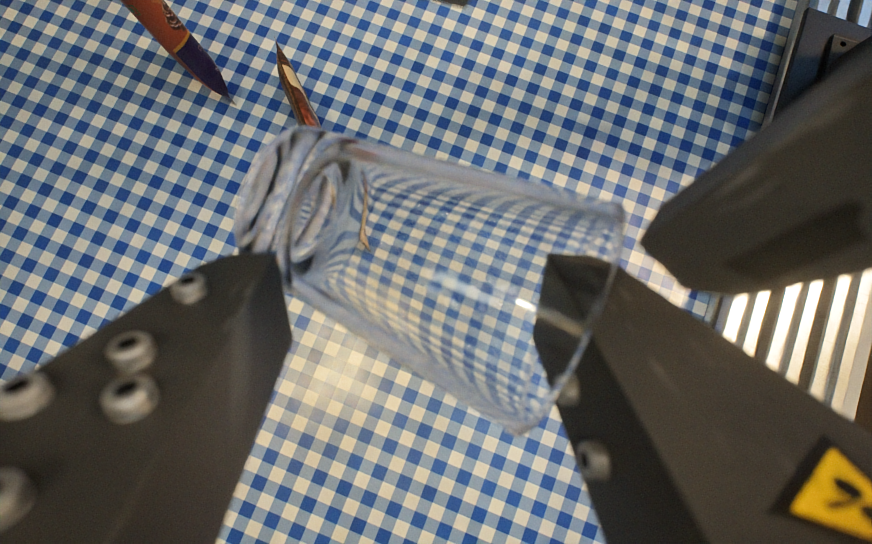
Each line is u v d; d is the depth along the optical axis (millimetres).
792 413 59
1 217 383
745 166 55
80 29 413
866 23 394
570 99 410
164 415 56
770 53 421
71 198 386
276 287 95
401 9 422
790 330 352
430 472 354
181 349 67
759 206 55
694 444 54
